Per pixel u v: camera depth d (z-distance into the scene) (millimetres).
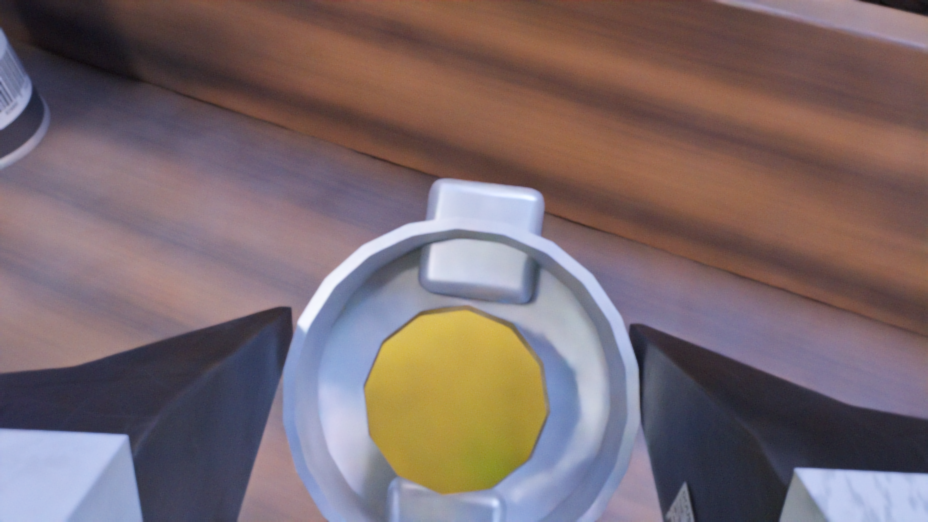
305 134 343
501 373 106
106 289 285
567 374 132
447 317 108
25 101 323
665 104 248
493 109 281
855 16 208
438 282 129
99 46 354
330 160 333
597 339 132
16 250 296
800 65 217
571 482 130
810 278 282
